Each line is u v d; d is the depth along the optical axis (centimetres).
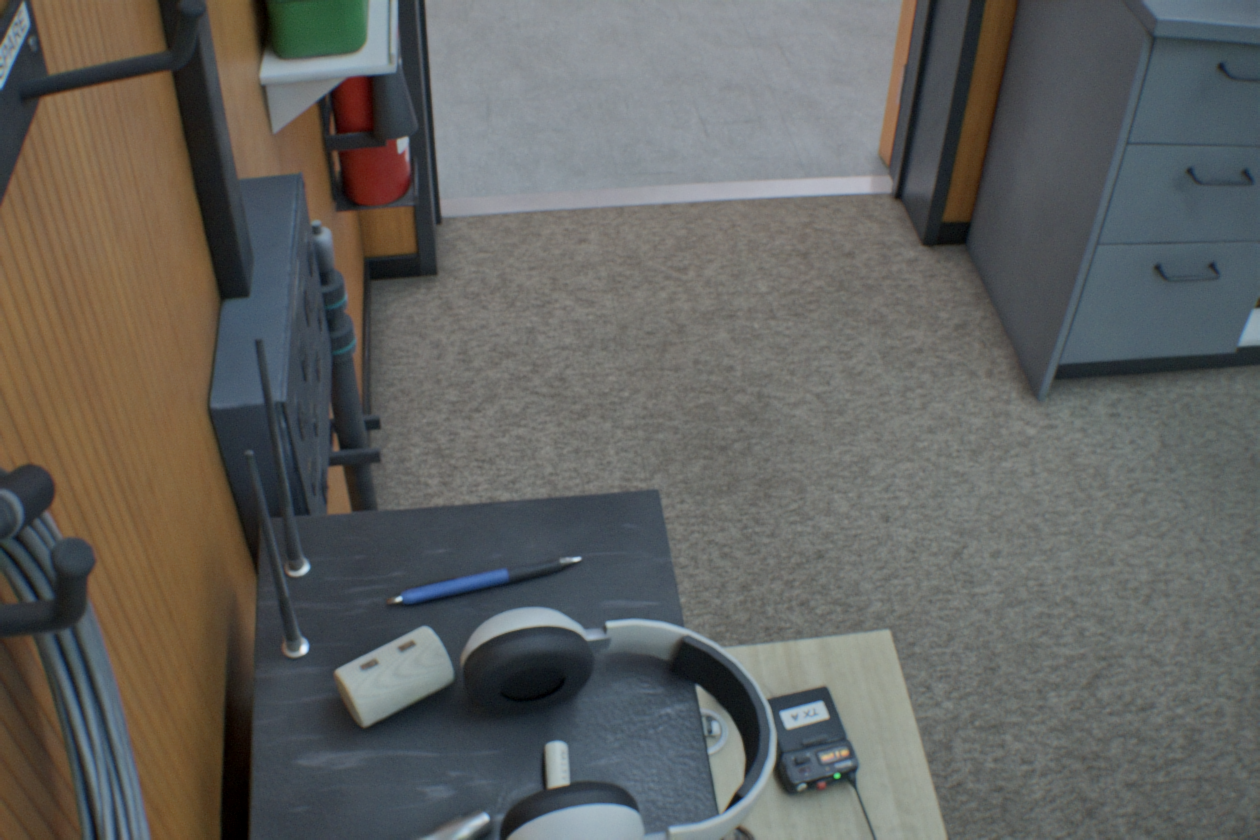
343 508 198.1
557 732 86.7
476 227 289.9
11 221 56.9
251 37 133.0
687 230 289.4
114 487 72.6
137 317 80.7
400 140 207.5
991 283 273.3
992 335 267.6
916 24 272.9
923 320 270.4
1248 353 259.5
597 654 90.9
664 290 275.8
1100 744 201.8
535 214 293.0
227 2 118.3
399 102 194.3
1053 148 234.5
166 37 91.0
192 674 87.8
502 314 270.7
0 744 50.1
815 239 287.8
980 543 230.7
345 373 144.1
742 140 313.2
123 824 51.9
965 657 214.3
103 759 52.1
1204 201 219.5
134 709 71.9
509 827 75.6
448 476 241.3
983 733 204.2
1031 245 250.2
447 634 92.0
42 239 61.6
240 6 126.0
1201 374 260.6
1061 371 257.1
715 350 263.7
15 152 56.0
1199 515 234.4
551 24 350.6
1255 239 227.5
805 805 110.6
